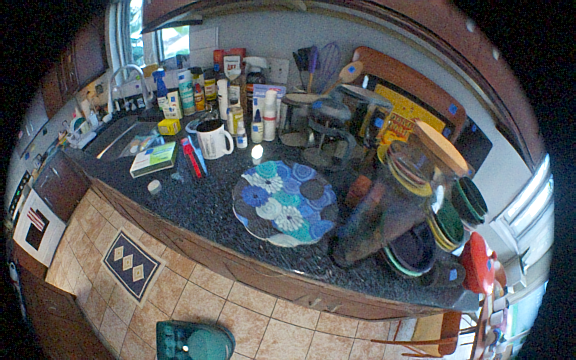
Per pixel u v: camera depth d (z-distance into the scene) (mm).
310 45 407
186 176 426
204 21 341
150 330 821
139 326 810
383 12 100
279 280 548
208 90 570
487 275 203
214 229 351
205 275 1133
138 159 417
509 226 449
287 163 449
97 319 688
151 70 567
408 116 461
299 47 425
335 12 251
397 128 516
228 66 514
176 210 365
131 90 689
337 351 908
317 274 320
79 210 1204
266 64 515
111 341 638
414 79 345
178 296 1014
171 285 1047
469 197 339
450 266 270
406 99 418
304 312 1064
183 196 389
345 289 314
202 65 549
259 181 420
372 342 935
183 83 503
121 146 658
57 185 755
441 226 312
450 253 370
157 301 958
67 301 488
